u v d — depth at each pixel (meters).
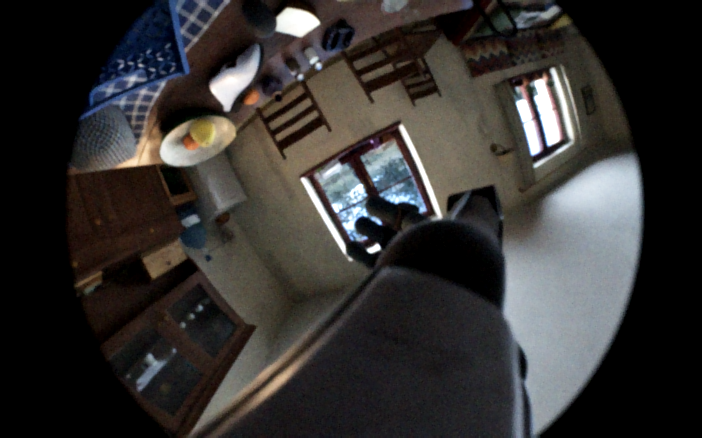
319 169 1.656
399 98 1.388
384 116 1.457
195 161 0.486
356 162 1.825
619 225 0.424
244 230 1.984
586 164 1.073
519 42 0.841
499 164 1.452
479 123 1.358
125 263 0.519
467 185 1.569
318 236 1.894
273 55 0.340
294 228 1.893
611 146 0.828
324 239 1.898
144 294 0.642
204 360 0.696
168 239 0.847
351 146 1.544
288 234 1.925
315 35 0.338
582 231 0.692
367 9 0.295
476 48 0.984
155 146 0.315
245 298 1.565
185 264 1.061
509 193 1.527
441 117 1.398
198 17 0.127
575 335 0.335
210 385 0.605
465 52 1.060
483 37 0.926
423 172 1.615
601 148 0.979
